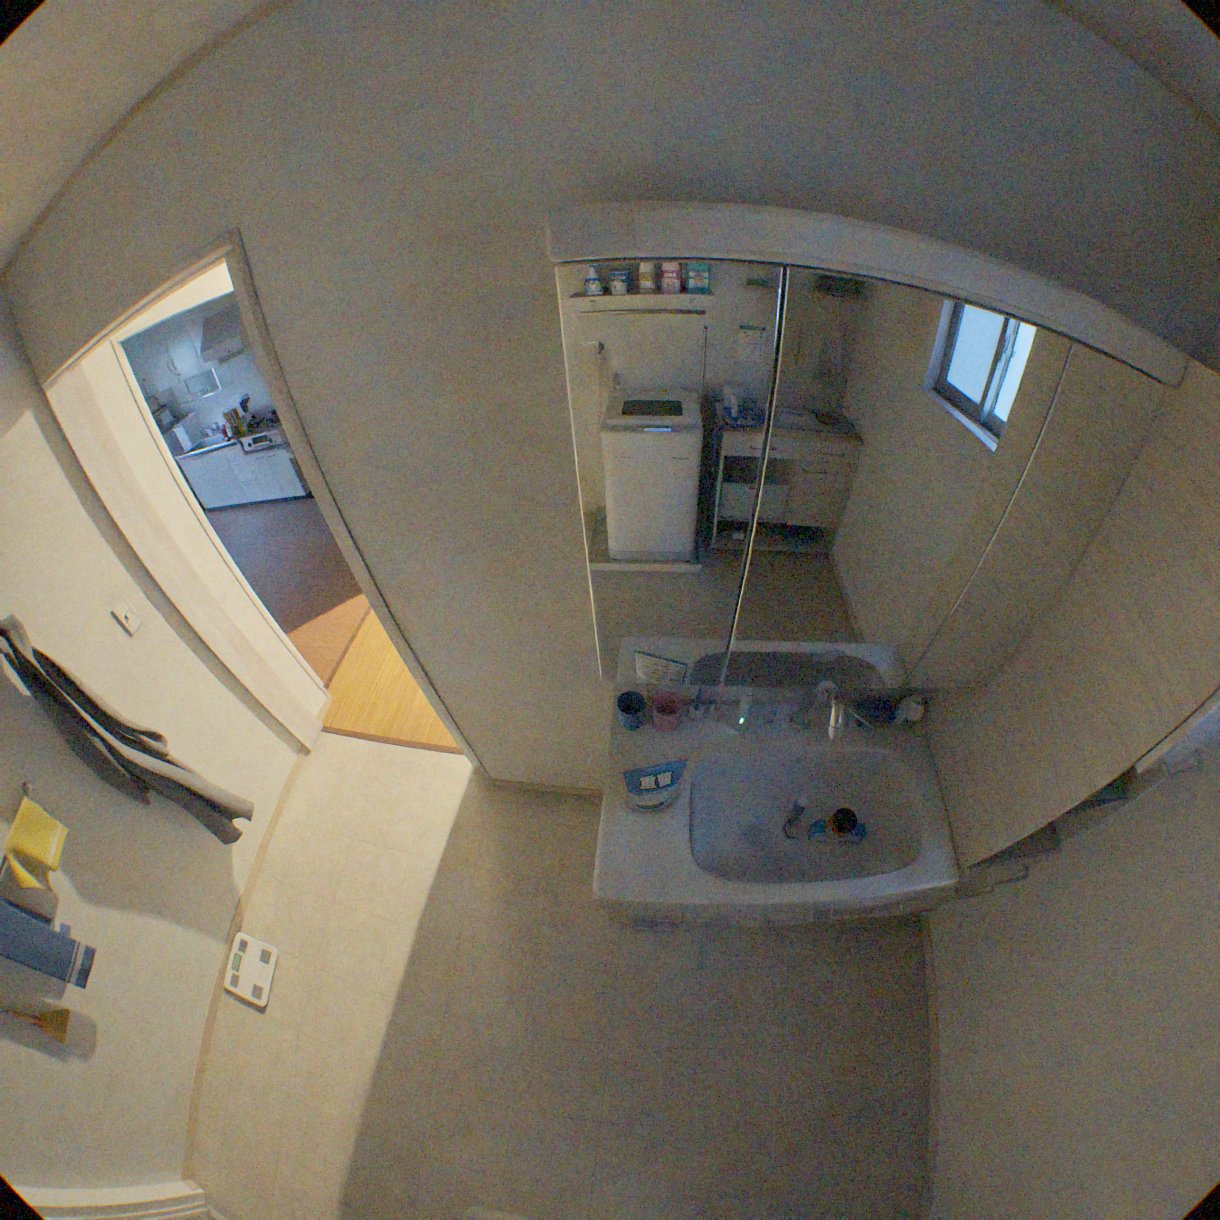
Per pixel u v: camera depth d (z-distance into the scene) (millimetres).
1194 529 301
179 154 296
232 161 341
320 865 1583
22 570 604
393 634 1267
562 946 1402
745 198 428
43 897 503
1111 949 462
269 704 1714
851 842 1041
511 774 1781
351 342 605
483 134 381
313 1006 1148
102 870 765
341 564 3059
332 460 777
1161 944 332
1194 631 306
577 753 1559
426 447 750
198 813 1156
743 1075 1020
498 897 1535
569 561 919
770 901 837
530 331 594
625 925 1452
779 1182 693
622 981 1304
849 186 387
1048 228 327
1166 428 326
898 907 1112
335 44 239
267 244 463
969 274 308
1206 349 302
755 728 1143
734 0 218
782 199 421
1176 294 276
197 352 2769
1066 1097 332
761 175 402
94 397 751
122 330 790
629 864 922
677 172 414
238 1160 542
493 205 458
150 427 1020
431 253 506
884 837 1018
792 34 243
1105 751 463
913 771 1004
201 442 3658
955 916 1114
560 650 1135
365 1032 1111
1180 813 408
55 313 426
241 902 1372
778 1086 971
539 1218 638
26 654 587
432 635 1148
